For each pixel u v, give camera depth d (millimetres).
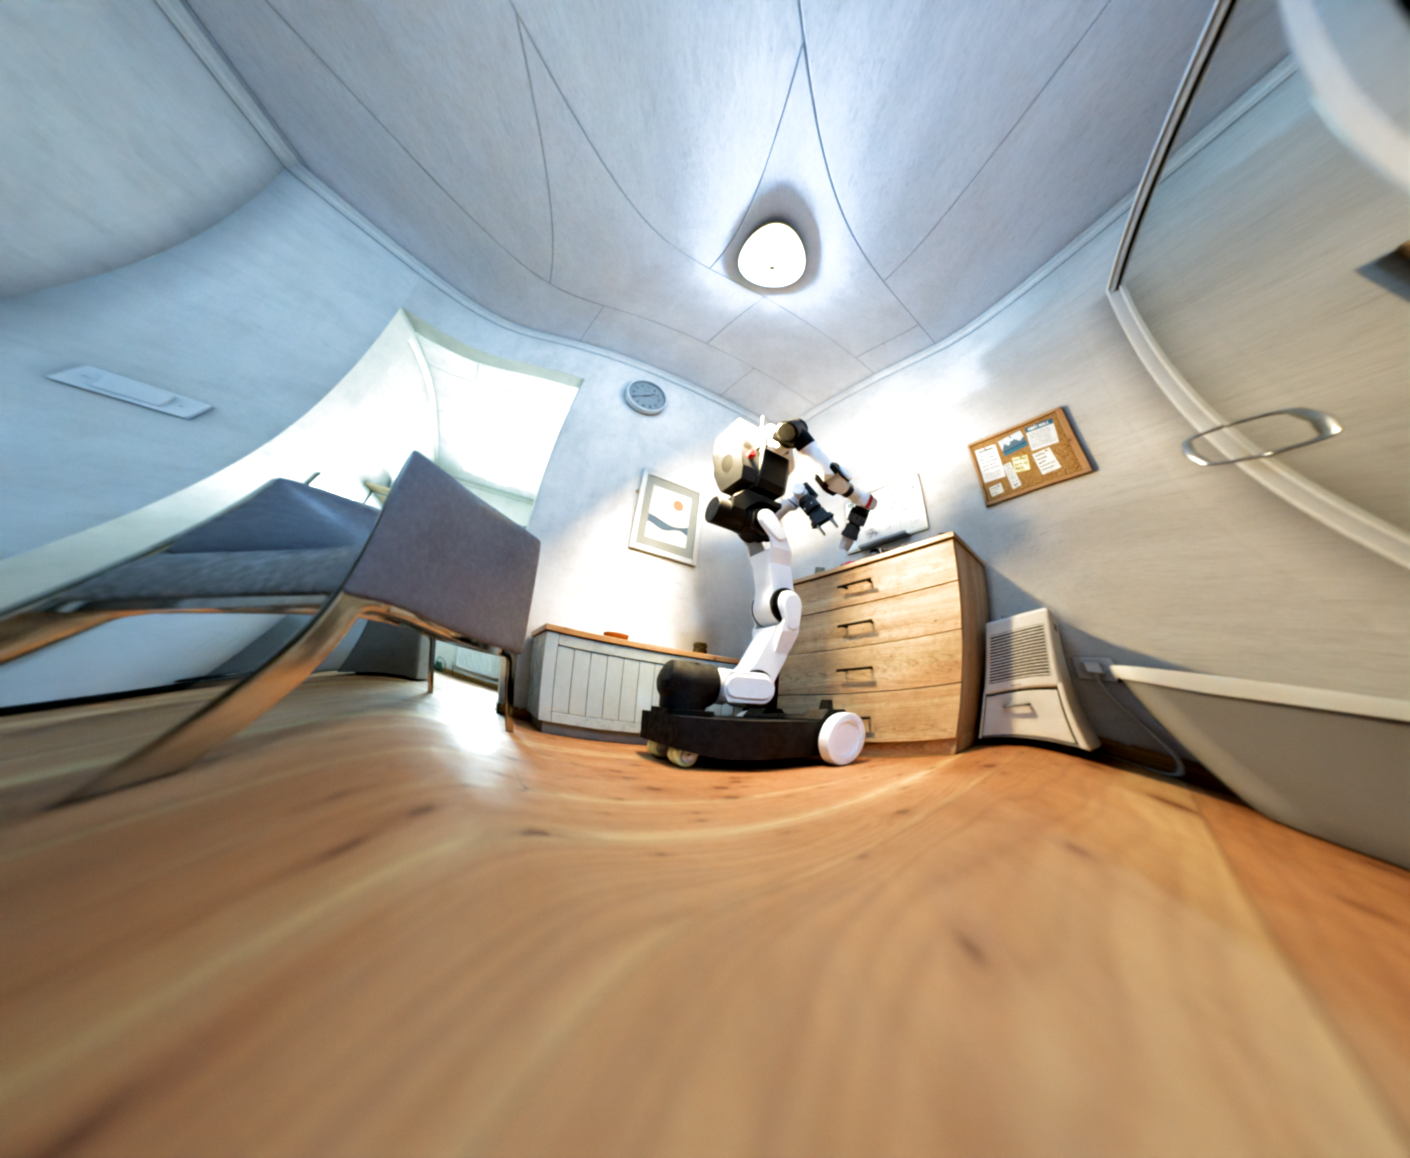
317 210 1533
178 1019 220
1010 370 1475
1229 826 648
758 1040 170
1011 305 1563
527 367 1987
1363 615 871
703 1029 170
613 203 1348
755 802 681
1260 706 763
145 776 509
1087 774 723
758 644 1464
